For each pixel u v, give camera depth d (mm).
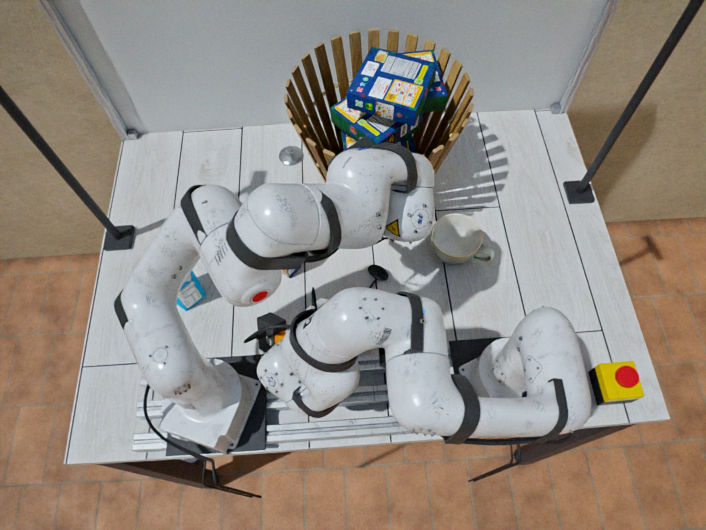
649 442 1707
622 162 1748
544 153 1202
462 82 944
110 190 1710
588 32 1067
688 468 1666
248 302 581
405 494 1646
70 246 2014
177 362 654
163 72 1086
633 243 2062
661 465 1672
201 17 975
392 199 667
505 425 592
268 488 1659
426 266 1068
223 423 816
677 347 1858
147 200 1154
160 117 1202
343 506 1632
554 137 1224
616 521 1598
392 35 995
